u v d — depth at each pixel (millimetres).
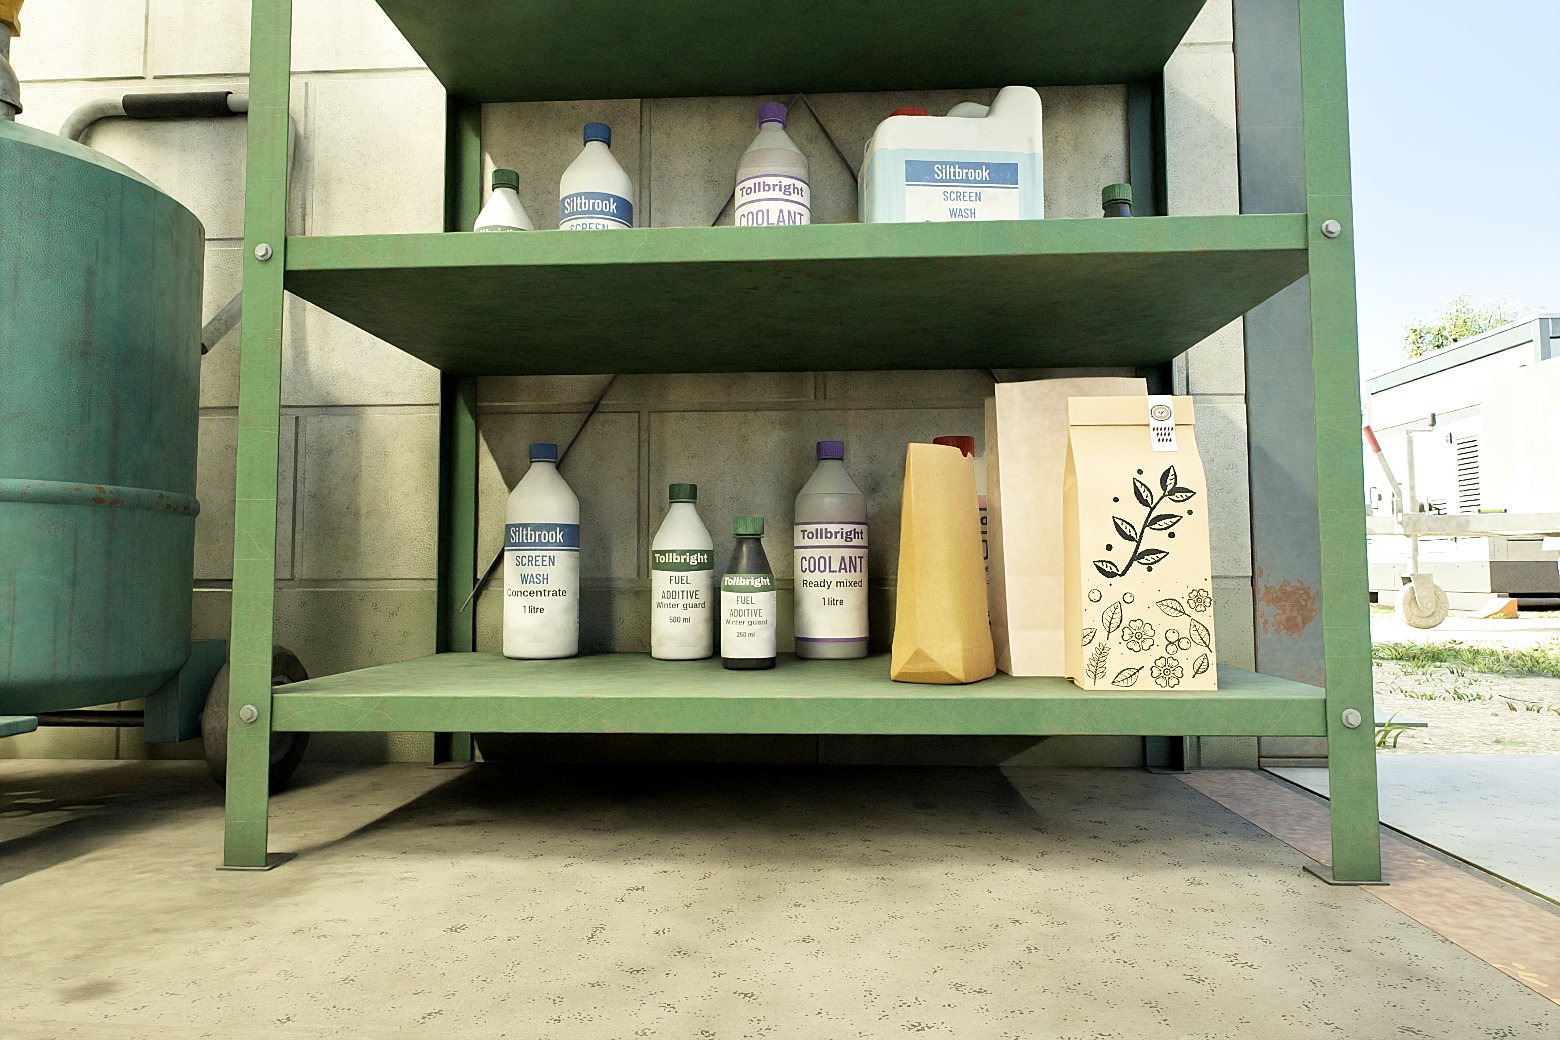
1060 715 767
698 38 1136
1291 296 1227
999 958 603
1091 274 844
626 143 1287
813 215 1267
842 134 1272
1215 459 1219
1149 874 770
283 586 1277
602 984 567
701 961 600
